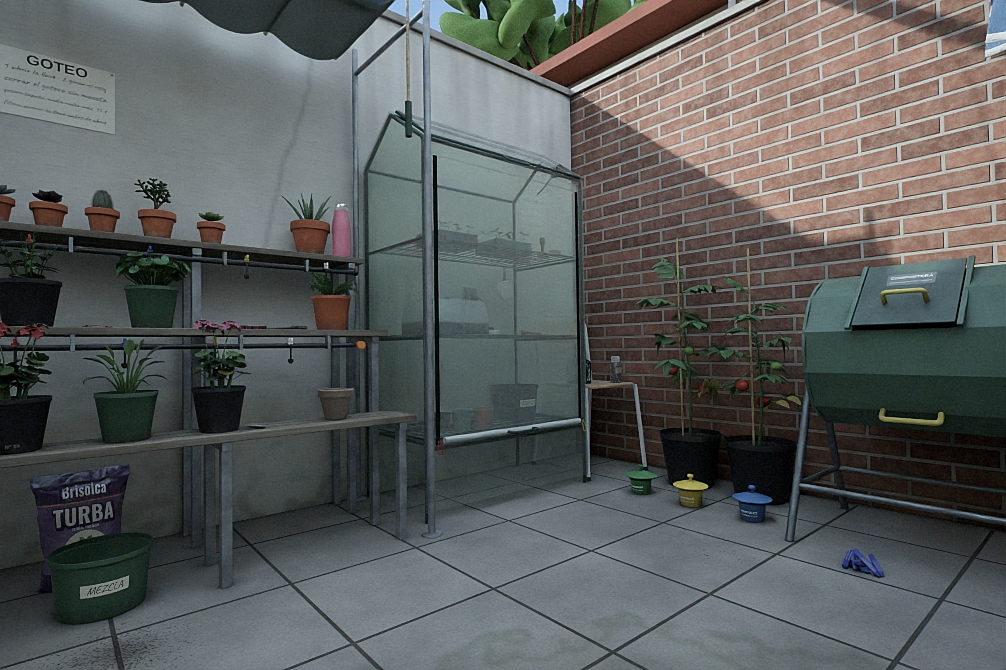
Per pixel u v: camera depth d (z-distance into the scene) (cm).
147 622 128.5
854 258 214.5
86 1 178.7
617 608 132.2
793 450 215.2
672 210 277.5
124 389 139.0
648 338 288.3
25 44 168.5
